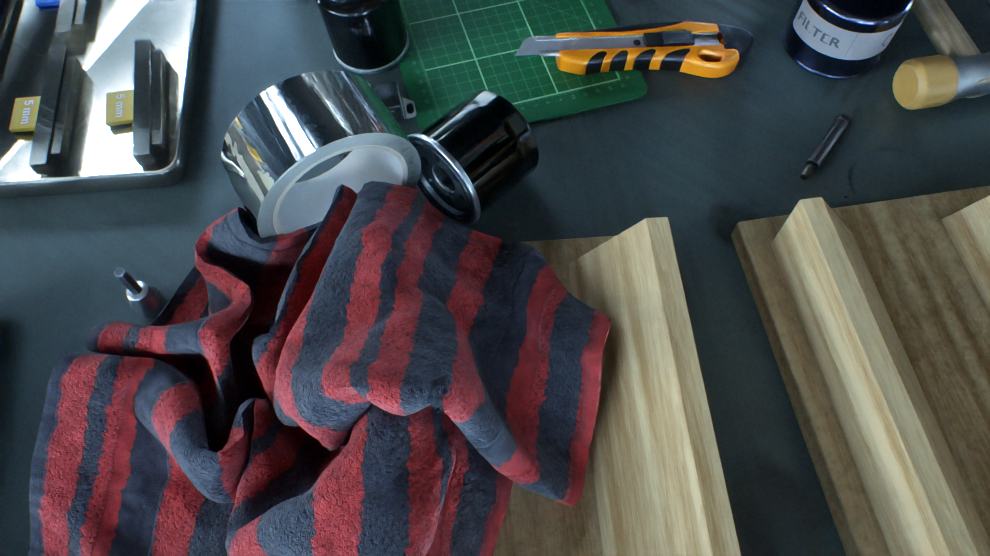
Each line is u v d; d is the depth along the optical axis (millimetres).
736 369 474
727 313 492
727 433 455
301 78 438
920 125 568
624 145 554
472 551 389
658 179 540
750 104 574
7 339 474
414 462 362
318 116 425
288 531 345
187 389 414
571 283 475
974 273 486
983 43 608
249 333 460
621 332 432
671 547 373
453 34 597
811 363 457
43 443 407
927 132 565
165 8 603
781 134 561
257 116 431
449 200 511
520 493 418
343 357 368
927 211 510
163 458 430
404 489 354
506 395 429
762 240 497
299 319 402
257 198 428
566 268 482
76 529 407
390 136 441
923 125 568
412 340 380
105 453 416
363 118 434
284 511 351
